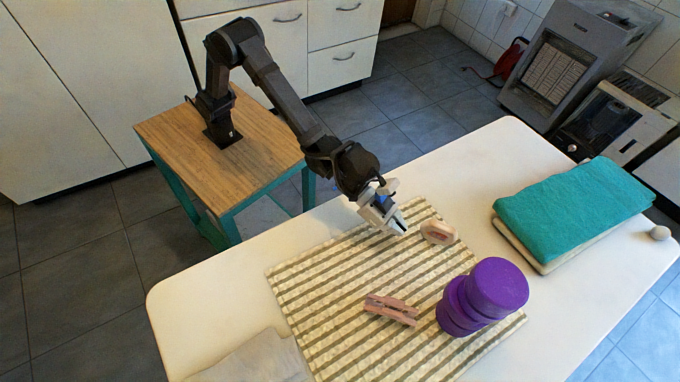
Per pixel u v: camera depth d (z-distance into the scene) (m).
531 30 2.284
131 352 1.211
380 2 1.756
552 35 1.810
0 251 1.384
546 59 1.914
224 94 0.789
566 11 1.687
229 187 0.844
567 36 1.730
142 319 1.280
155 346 1.230
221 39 0.561
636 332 1.435
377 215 0.642
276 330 0.616
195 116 0.984
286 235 0.735
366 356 0.600
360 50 1.935
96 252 1.420
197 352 0.582
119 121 1.381
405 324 0.640
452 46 2.730
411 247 0.742
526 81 2.015
